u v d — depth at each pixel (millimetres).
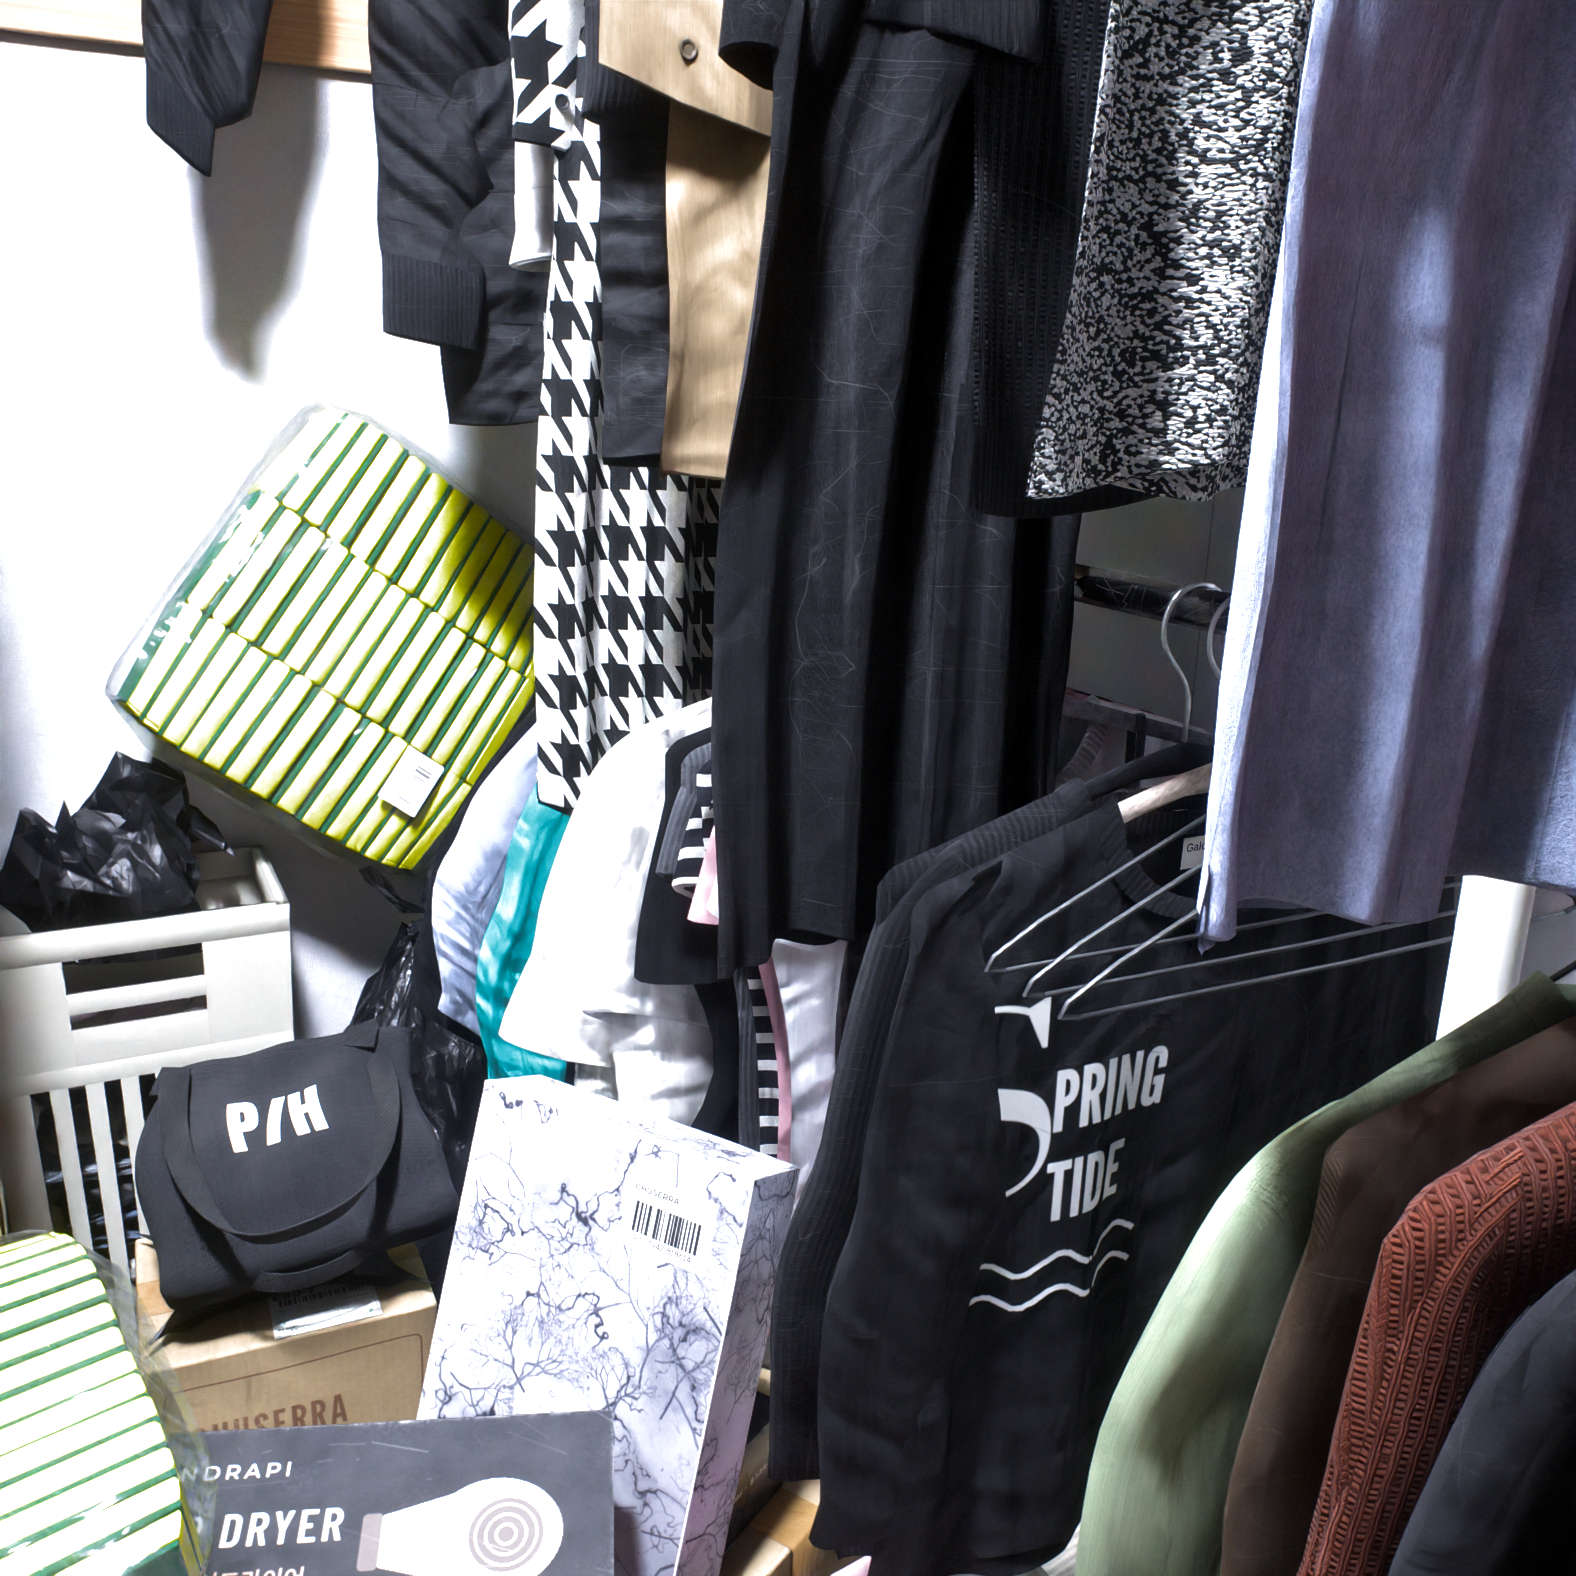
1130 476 666
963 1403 892
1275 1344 544
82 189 1318
